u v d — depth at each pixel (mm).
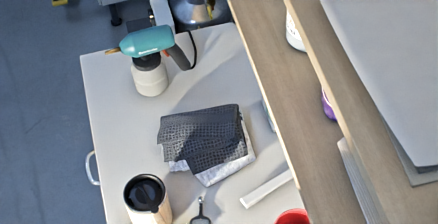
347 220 899
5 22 2924
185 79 1595
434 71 643
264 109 1531
